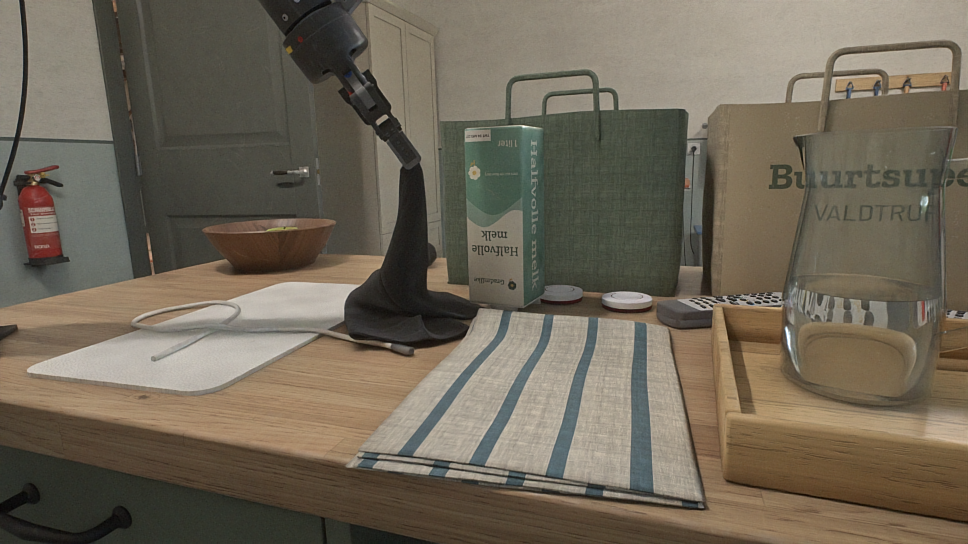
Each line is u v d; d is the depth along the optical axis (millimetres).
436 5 4368
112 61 2442
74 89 2308
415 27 4021
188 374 465
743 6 3669
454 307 663
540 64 4183
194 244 2608
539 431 344
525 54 4207
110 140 2463
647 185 685
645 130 675
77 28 2310
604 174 702
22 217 2091
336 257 1091
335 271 941
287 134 2393
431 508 313
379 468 313
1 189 598
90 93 2371
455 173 778
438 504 311
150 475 391
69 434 413
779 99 3700
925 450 258
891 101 588
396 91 3801
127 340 565
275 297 740
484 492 299
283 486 349
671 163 671
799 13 3572
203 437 366
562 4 4049
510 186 598
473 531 306
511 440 331
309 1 516
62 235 2284
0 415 439
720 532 260
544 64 4173
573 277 744
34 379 474
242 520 424
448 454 317
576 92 871
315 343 552
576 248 734
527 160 600
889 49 579
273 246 922
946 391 388
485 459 311
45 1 2190
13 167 2105
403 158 583
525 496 291
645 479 288
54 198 2249
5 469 520
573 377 432
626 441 327
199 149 2499
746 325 502
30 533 449
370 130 3559
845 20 3497
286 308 679
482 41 4299
